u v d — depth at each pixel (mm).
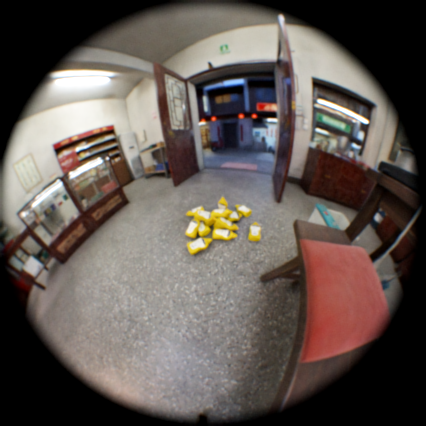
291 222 820
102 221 1073
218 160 3420
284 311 300
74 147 873
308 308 78
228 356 171
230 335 267
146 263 638
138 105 1584
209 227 904
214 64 634
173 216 1076
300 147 1104
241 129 5858
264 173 2009
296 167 1347
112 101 1138
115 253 689
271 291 420
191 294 473
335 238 175
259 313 336
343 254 102
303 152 1122
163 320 332
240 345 213
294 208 979
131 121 2032
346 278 62
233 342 232
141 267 607
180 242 796
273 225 830
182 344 229
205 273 580
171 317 353
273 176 1642
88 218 844
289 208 990
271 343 180
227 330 292
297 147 1135
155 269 603
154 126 1966
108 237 857
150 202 1400
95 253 655
